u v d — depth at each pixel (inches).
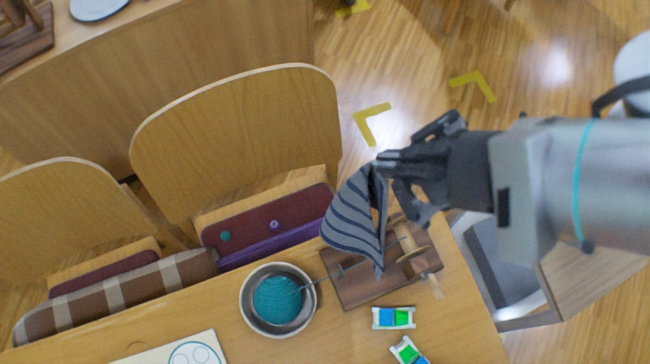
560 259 36.69
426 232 33.32
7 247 34.93
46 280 43.75
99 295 40.41
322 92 35.39
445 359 30.82
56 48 37.73
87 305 40.05
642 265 36.24
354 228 26.48
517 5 79.42
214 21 43.76
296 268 30.99
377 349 31.17
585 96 72.43
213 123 34.94
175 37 43.39
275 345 31.27
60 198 33.89
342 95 71.64
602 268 36.29
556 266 36.48
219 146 37.54
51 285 43.15
